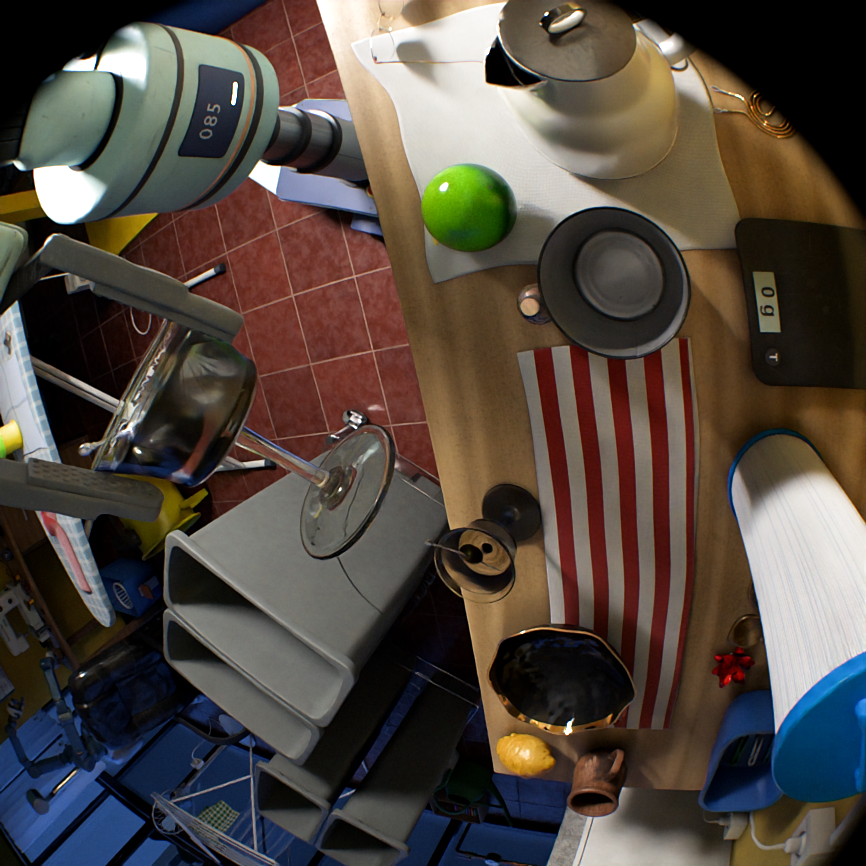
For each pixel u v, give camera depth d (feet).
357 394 5.509
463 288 1.653
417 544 4.339
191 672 4.397
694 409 1.465
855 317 0.960
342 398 5.618
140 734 6.318
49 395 8.306
